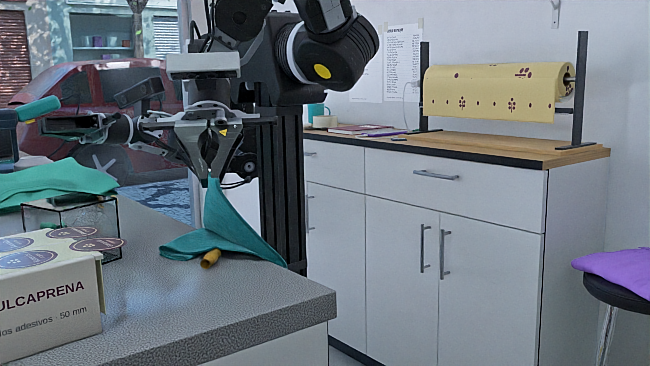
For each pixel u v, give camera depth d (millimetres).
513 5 1914
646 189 1660
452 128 2182
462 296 1807
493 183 1660
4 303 458
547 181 1546
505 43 1956
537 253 1577
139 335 510
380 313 2127
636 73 1639
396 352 2086
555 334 1678
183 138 750
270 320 558
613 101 1700
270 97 982
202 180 730
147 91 1117
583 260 1552
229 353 535
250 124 783
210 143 1185
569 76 1677
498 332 1716
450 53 2143
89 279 502
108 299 593
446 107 1959
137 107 1145
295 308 574
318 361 602
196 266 688
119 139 1085
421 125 2105
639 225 1688
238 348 540
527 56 1898
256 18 773
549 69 1663
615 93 1692
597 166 1690
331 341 2482
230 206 717
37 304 475
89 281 503
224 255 727
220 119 753
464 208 1755
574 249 1676
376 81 2469
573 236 1663
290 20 989
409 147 1884
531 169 1562
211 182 722
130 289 620
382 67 2431
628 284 1392
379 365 2250
